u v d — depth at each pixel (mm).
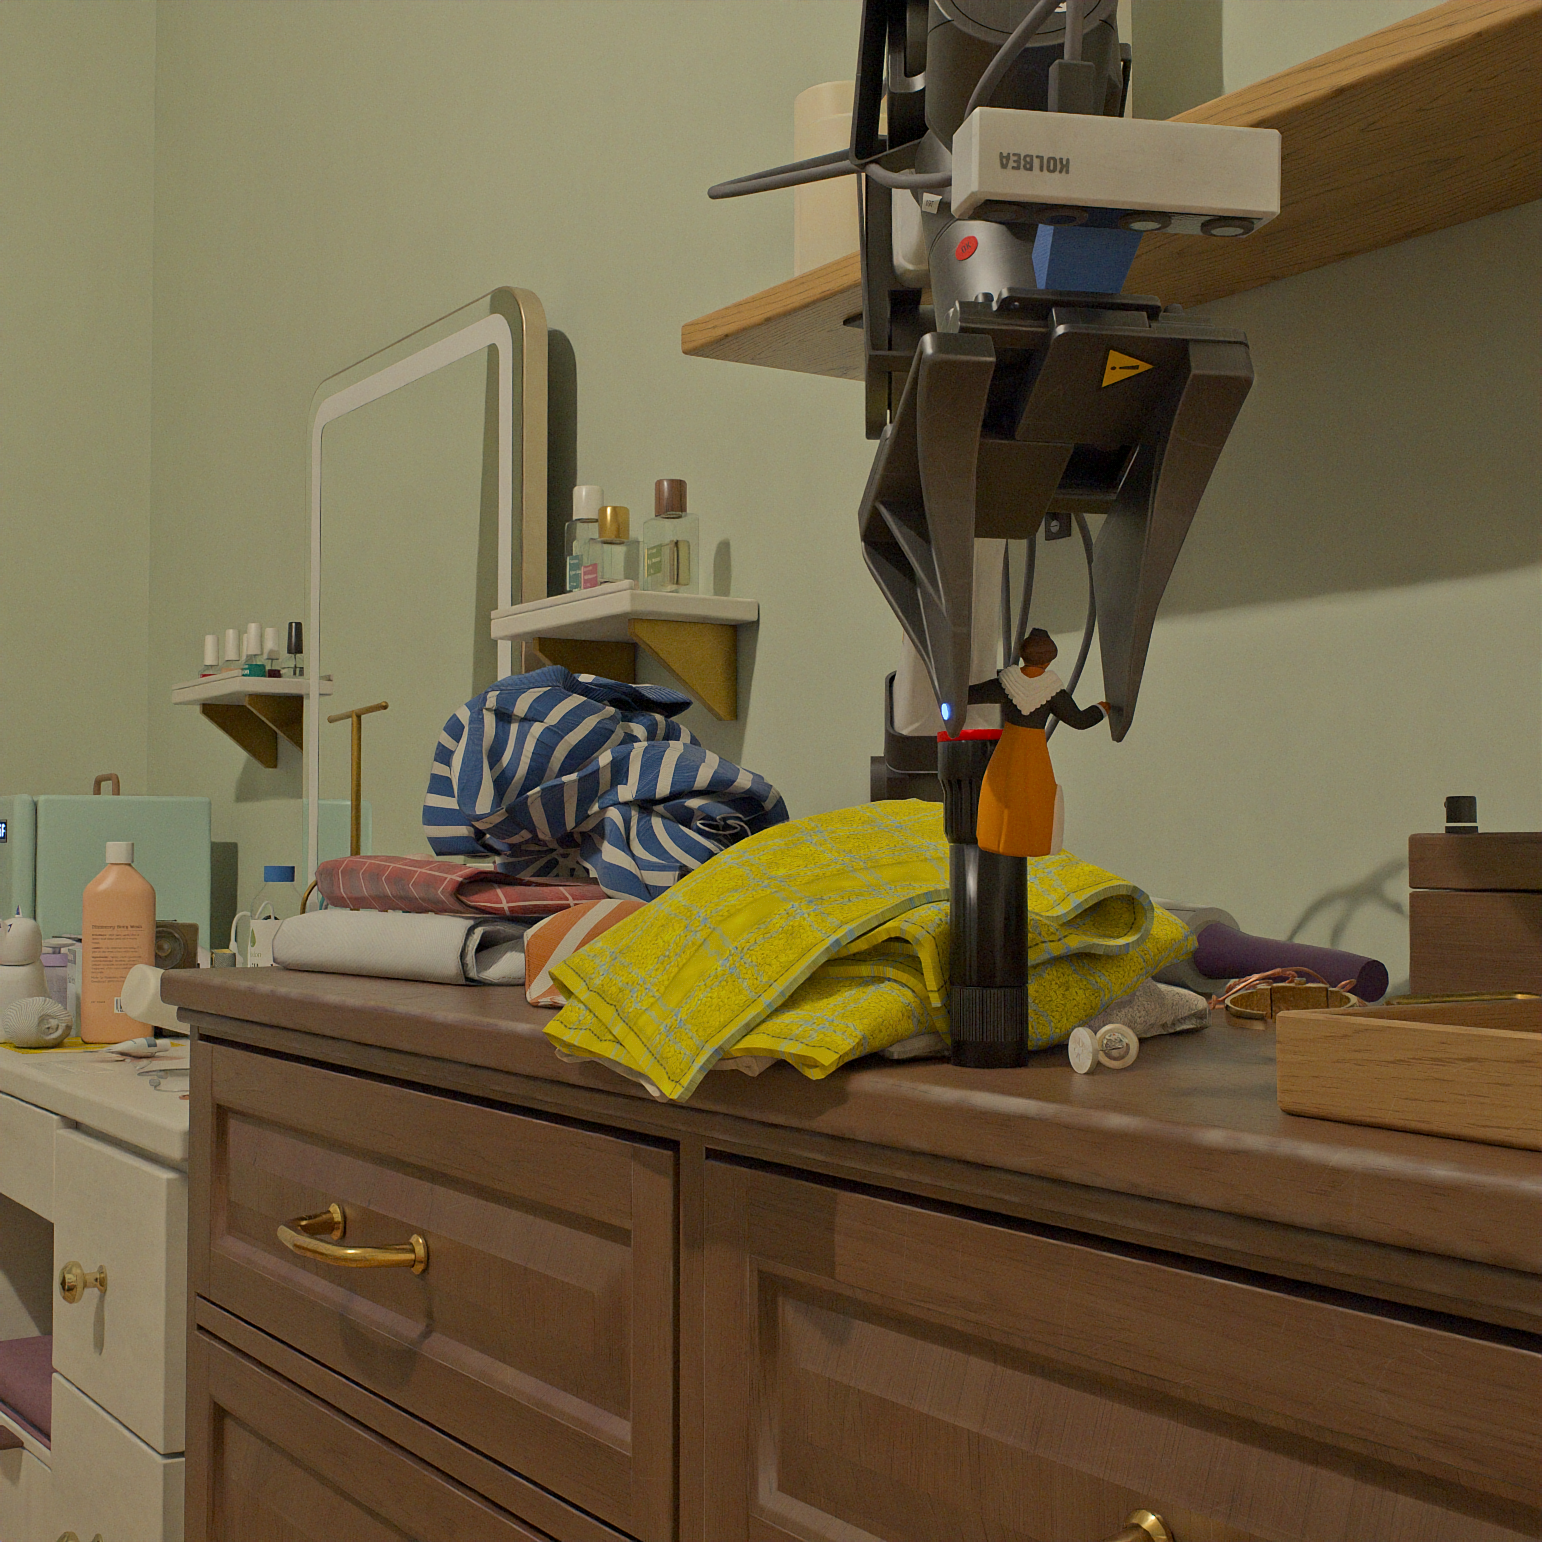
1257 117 979
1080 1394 663
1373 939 1177
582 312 2006
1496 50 889
